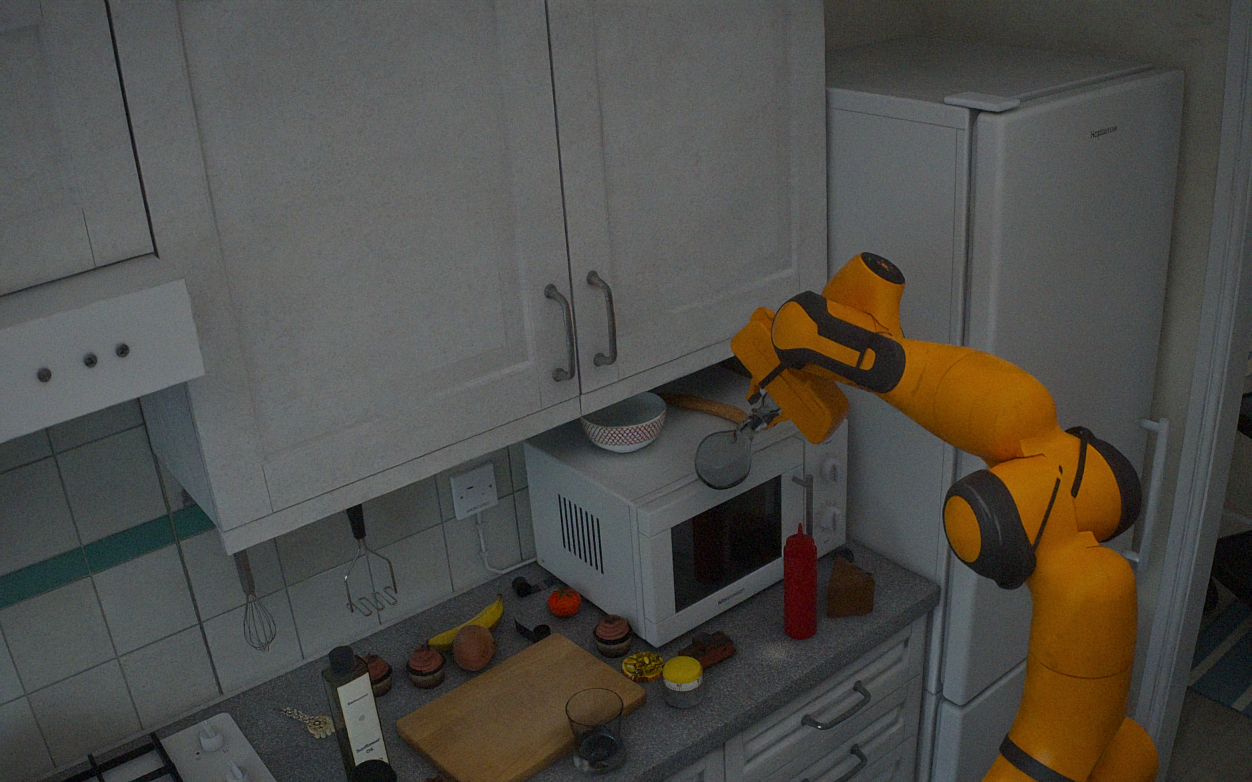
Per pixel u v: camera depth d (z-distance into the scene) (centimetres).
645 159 166.8
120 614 169.4
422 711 175.7
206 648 180.5
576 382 170.8
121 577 167.9
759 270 188.6
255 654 186.3
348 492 152.6
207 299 132.5
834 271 198.0
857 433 205.7
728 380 219.4
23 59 112.2
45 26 112.2
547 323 164.4
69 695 167.5
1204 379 211.8
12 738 163.3
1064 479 111.3
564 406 171.3
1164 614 234.8
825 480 201.8
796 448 194.2
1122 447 214.8
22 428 111.6
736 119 175.3
